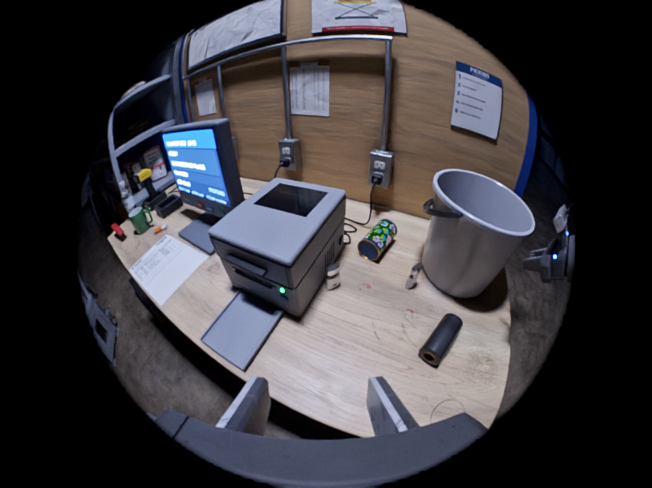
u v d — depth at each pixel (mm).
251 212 466
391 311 486
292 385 363
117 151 672
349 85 581
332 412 322
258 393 82
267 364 395
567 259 192
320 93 634
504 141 457
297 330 456
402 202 761
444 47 368
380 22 389
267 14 444
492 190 495
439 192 412
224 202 586
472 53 327
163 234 718
